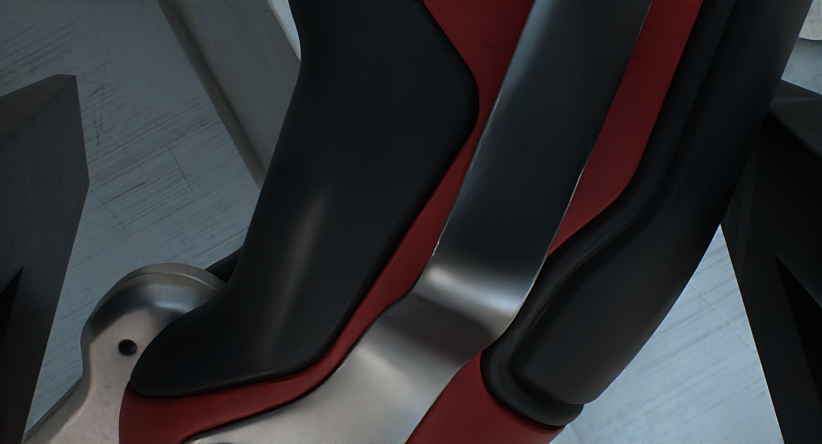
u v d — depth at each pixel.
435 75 0.122
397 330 0.127
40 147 0.134
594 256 0.126
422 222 0.126
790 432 0.131
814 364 0.125
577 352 0.128
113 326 0.140
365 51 0.122
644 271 0.125
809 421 0.126
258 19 0.431
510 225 0.119
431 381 0.129
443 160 0.124
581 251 0.125
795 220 0.126
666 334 0.376
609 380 0.131
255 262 0.131
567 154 0.118
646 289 0.126
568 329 0.127
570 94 0.117
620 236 0.125
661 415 0.373
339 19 0.121
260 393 0.132
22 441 0.147
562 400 0.131
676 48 0.119
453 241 0.120
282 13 0.386
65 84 0.140
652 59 0.119
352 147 0.124
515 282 0.121
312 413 0.132
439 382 0.129
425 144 0.123
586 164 0.118
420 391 0.130
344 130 0.124
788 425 0.131
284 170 0.128
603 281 0.126
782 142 0.128
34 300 0.135
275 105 0.524
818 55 0.385
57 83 0.140
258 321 0.131
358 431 0.132
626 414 0.373
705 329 0.375
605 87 0.117
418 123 0.123
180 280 0.140
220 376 0.132
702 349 0.375
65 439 0.144
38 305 0.136
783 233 0.129
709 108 0.121
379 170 0.125
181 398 0.134
